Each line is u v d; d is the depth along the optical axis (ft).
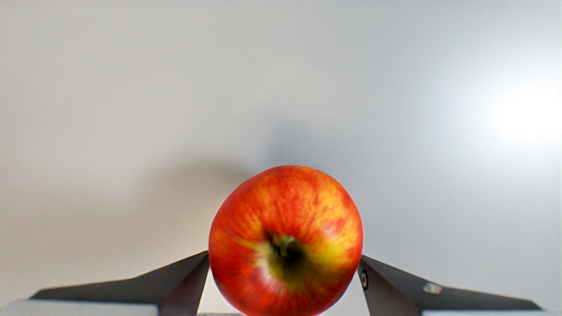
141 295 0.266
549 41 0.598
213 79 0.637
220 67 0.634
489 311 0.257
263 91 0.636
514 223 0.649
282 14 0.615
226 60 0.631
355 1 0.605
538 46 0.600
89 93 0.653
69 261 0.706
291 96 0.635
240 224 0.353
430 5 0.600
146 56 0.637
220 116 0.647
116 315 0.229
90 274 0.708
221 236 0.364
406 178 0.646
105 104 0.654
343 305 0.690
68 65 0.647
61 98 0.657
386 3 0.603
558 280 0.661
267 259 0.351
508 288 0.668
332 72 0.625
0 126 0.671
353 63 0.621
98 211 0.687
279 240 0.347
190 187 0.670
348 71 0.624
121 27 0.632
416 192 0.649
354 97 0.630
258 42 0.624
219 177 0.664
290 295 0.350
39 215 0.694
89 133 0.664
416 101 0.625
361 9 0.607
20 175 0.684
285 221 0.341
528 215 0.645
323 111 0.636
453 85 0.618
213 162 0.660
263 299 0.345
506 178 0.637
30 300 0.240
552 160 0.628
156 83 0.644
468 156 0.635
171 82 0.642
